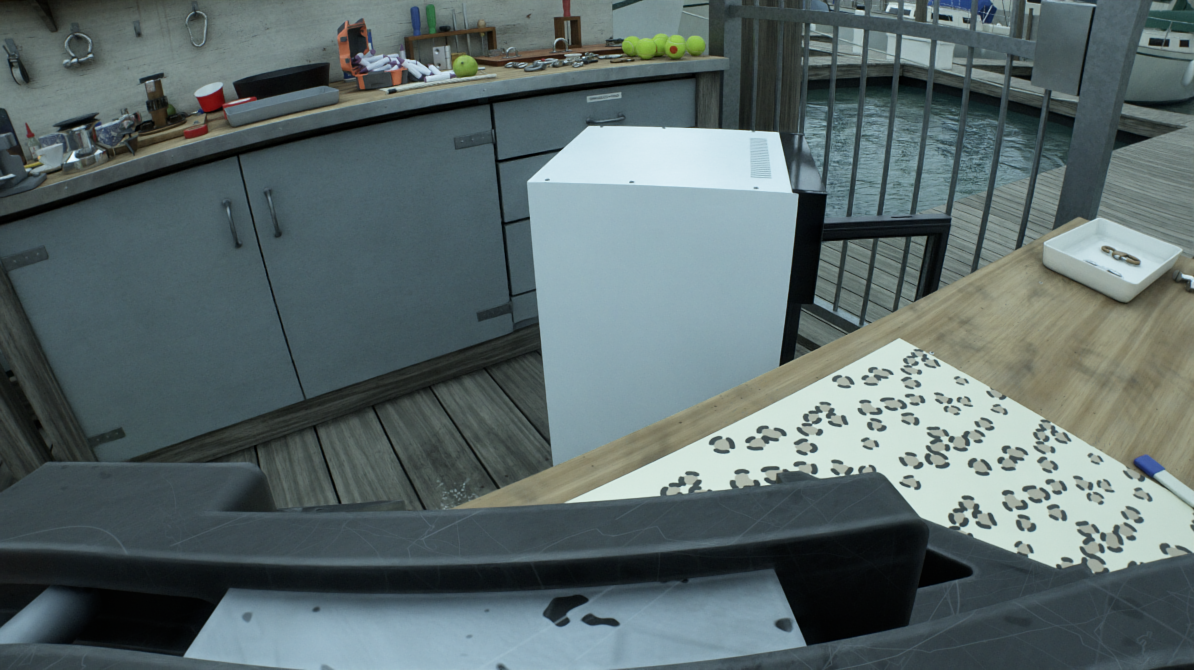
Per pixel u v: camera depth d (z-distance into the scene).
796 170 0.998
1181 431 0.442
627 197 0.958
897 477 0.437
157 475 0.052
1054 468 0.424
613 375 1.131
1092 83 1.037
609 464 0.472
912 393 0.527
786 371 0.569
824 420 0.502
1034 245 0.824
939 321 0.637
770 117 2.406
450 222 1.694
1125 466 0.413
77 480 0.051
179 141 1.252
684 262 0.991
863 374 0.557
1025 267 0.756
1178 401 0.479
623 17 4.553
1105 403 0.489
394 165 1.543
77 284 1.207
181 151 1.203
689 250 0.979
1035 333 0.606
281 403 1.634
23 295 1.139
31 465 1.281
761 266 0.964
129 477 0.052
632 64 1.741
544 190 0.983
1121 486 0.395
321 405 1.768
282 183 1.407
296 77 1.560
